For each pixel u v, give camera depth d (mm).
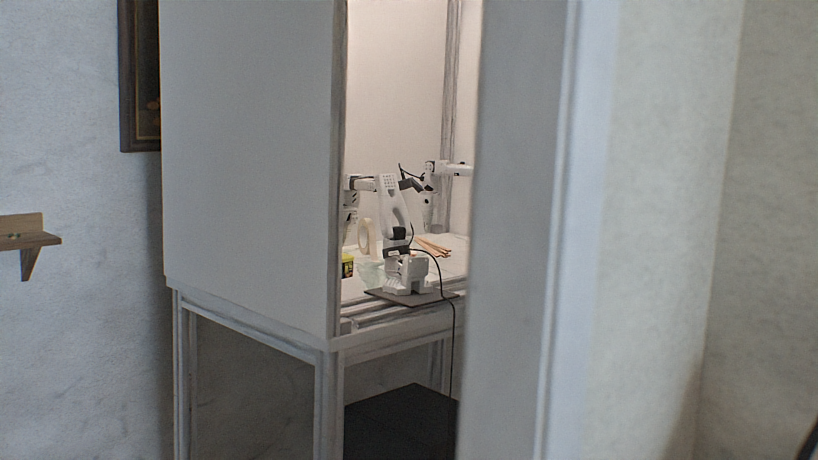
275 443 2464
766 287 1063
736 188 1076
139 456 2150
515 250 868
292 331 1618
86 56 1883
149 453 2169
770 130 1038
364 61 2275
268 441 2444
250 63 1611
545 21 811
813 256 1018
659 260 1002
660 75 931
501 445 911
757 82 1043
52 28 1821
